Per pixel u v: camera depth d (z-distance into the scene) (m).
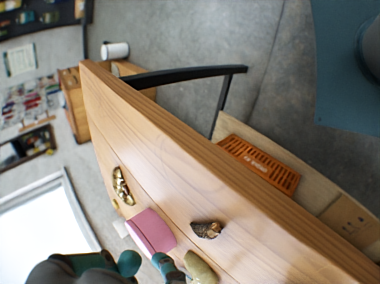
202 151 0.164
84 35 2.602
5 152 0.948
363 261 0.070
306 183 0.639
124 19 1.535
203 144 0.173
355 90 0.325
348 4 0.234
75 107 1.062
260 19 0.687
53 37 2.172
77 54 2.731
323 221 0.588
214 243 0.187
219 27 0.870
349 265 0.072
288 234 0.103
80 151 1.189
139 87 0.462
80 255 0.106
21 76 2.057
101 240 0.722
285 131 0.827
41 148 1.101
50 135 1.225
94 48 2.501
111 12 1.695
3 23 1.181
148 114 0.203
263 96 0.854
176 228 0.257
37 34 1.901
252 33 0.752
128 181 0.359
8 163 0.882
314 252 0.088
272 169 0.662
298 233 0.101
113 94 0.249
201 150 0.165
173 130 0.184
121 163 0.347
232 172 0.147
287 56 0.677
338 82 0.359
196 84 1.172
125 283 0.075
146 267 0.663
